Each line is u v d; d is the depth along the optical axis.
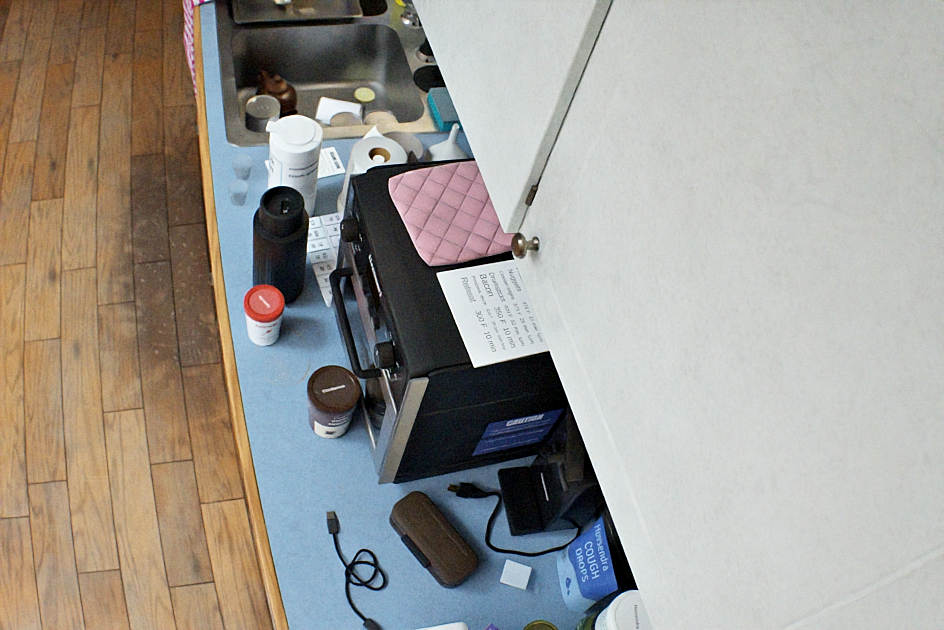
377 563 1.167
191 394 2.216
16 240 2.351
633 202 0.686
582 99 0.748
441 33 1.099
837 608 0.479
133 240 2.468
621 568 1.200
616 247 0.723
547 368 1.040
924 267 0.395
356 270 1.153
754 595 0.566
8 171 2.499
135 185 2.596
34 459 1.966
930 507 0.398
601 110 0.717
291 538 1.157
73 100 2.758
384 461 1.143
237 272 1.410
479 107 0.996
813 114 0.466
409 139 1.644
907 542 0.415
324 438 1.268
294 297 1.388
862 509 0.454
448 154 1.639
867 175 0.430
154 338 2.288
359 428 1.293
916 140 0.389
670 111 0.616
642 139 0.660
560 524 1.226
